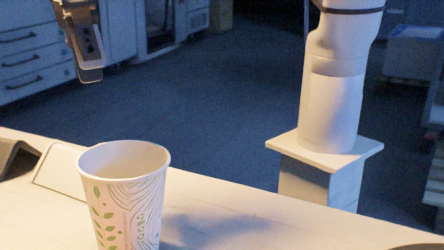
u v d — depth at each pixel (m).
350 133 0.810
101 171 0.475
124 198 0.419
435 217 2.057
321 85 0.769
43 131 2.739
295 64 4.037
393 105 3.218
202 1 4.662
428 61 3.230
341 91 0.766
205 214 0.549
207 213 0.551
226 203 0.570
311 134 0.810
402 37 3.268
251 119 2.956
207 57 4.178
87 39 0.416
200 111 3.056
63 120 2.883
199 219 0.540
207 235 0.514
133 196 0.421
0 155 0.615
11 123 2.830
